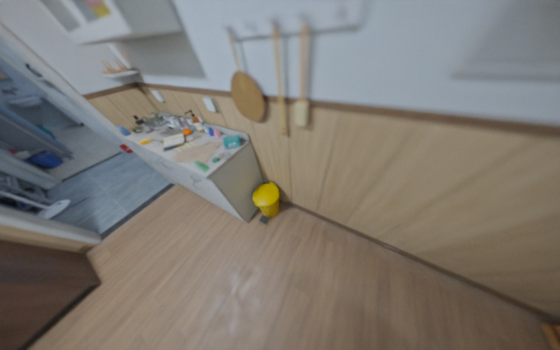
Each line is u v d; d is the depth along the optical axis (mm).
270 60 592
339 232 1326
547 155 400
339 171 845
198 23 631
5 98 3085
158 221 1554
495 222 605
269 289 1066
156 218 1584
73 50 992
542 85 330
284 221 1445
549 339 794
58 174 2324
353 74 490
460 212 652
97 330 974
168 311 1019
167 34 757
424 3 331
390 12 363
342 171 833
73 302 1073
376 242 1221
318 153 825
